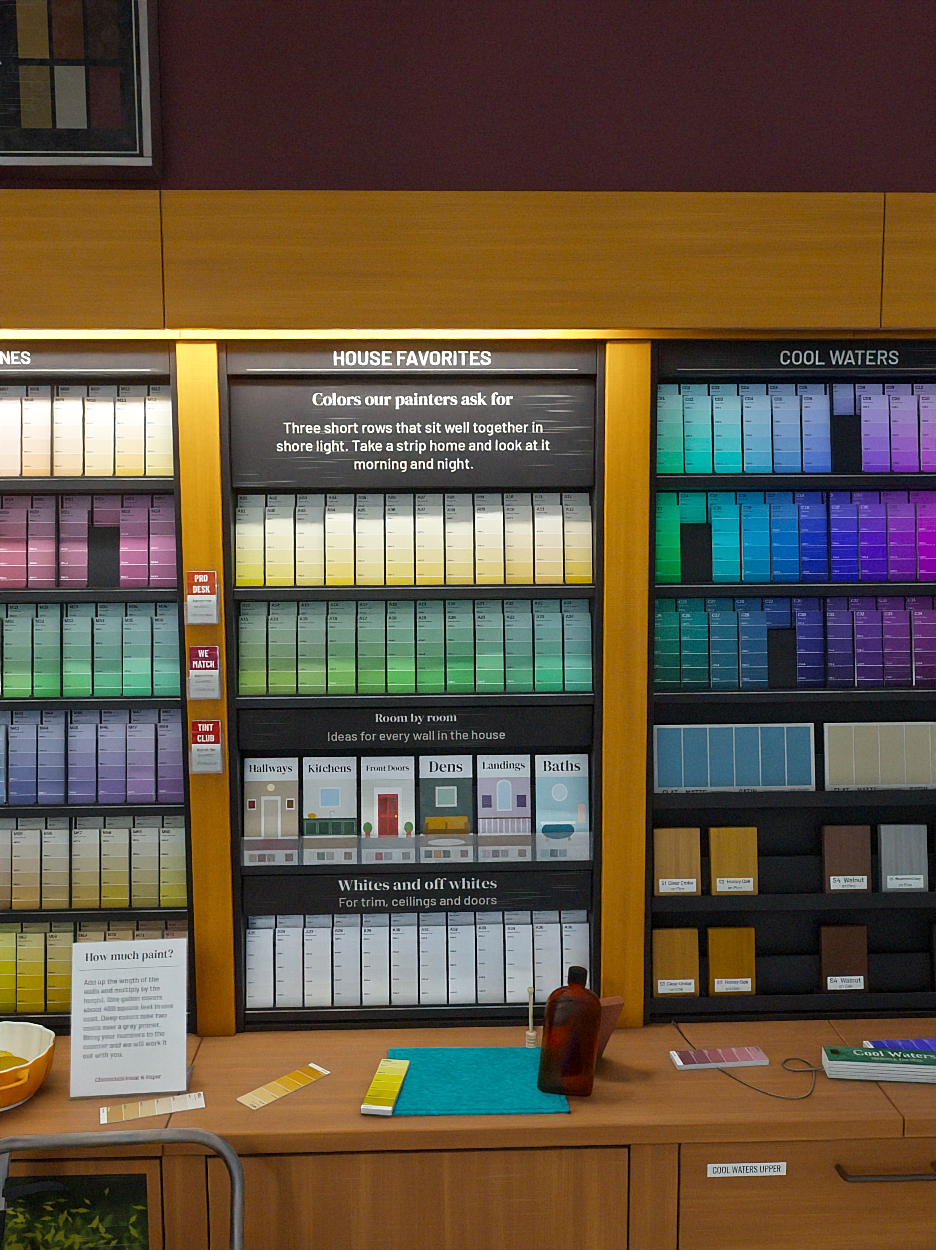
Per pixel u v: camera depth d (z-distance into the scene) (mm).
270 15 2140
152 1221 1834
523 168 2185
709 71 2178
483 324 1870
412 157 2176
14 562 2059
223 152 2163
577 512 2096
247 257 1847
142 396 2072
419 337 1987
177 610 2115
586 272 1867
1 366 1993
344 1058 2033
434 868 2119
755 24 2172
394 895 2133
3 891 2119
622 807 2098
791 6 2171
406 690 2095
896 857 2173
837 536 2101
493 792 2148
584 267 1866
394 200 1845
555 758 2148
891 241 1879
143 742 2101
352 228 1847
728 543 2098
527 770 2151
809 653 2128
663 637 2114
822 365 2041
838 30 2178
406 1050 2054
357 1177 1838
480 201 1850
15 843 2116
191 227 1839
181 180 2166
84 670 2077
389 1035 2120
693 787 2152
